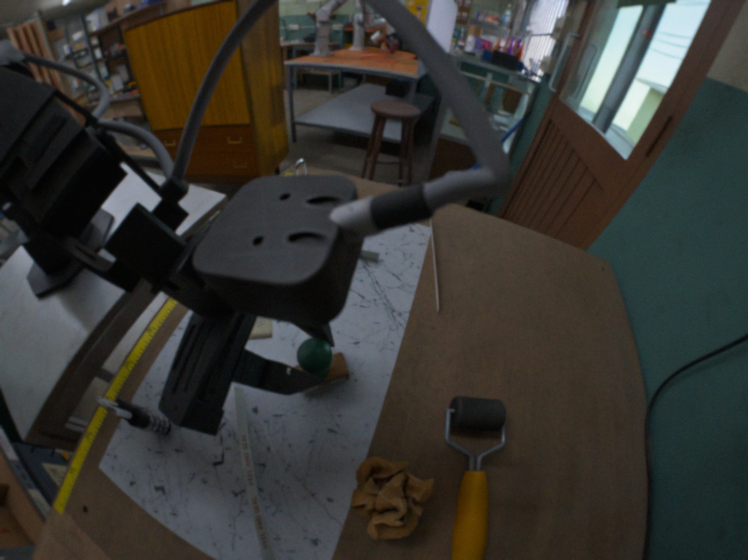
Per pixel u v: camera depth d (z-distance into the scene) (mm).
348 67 1582
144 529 125
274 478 186
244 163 1328
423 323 302
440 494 193
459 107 51
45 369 169
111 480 141
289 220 74
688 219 248
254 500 165
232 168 1354
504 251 397
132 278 103
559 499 186
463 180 55
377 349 276
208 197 386
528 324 317
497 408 218
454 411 227
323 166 1980
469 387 260
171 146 1211
